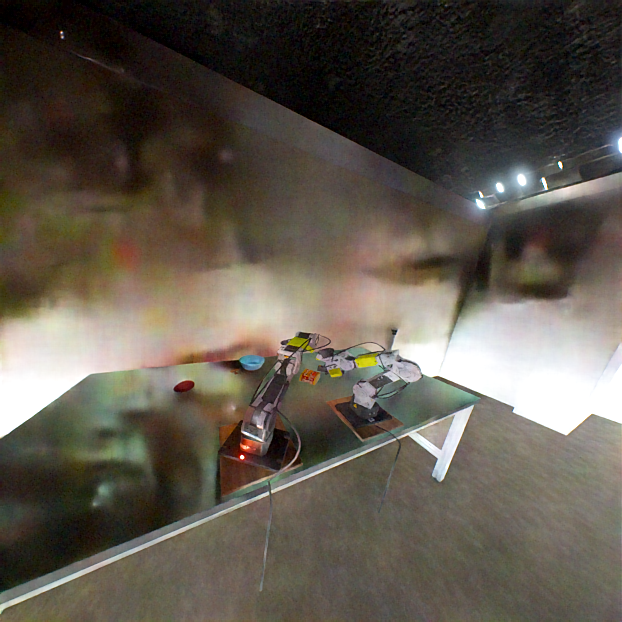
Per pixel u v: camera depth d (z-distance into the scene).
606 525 0.848
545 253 1.632
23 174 0.696
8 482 0.392
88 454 0.465
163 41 0.922
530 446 1.293
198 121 0.849
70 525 0.332
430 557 0.703
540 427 1.504
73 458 0.453
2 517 0.336
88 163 0.752
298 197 1.114
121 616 0.536
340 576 0.641
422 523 0.808
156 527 0.337
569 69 0.922
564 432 1.443
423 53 0.899
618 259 1.263
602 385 1.506
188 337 1.077
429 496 0.920
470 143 1.392
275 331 1.292
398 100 1.123
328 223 1.235
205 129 0.866
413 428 0.658
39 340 0.832
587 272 1.368
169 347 1.051
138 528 0.334
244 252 1.075
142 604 0.559
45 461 0.441
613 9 0.729
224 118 0.882
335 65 0.971
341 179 1.190
